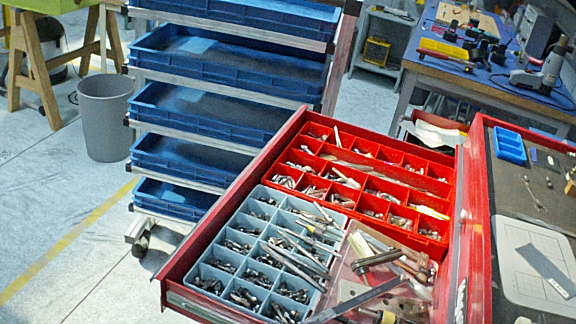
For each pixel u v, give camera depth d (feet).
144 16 3.769
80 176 6.823
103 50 7.302
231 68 3.952
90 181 6.768
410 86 5.213
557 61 4.652
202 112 4.817
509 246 1.873
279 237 2.259
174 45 4.775
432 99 12.197
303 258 2.083
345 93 11.419
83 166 7.052
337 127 3.247
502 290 1.642
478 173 2.320
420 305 1.979
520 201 2.224
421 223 2.560
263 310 1.846
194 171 4.693
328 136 3.124
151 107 4.311
